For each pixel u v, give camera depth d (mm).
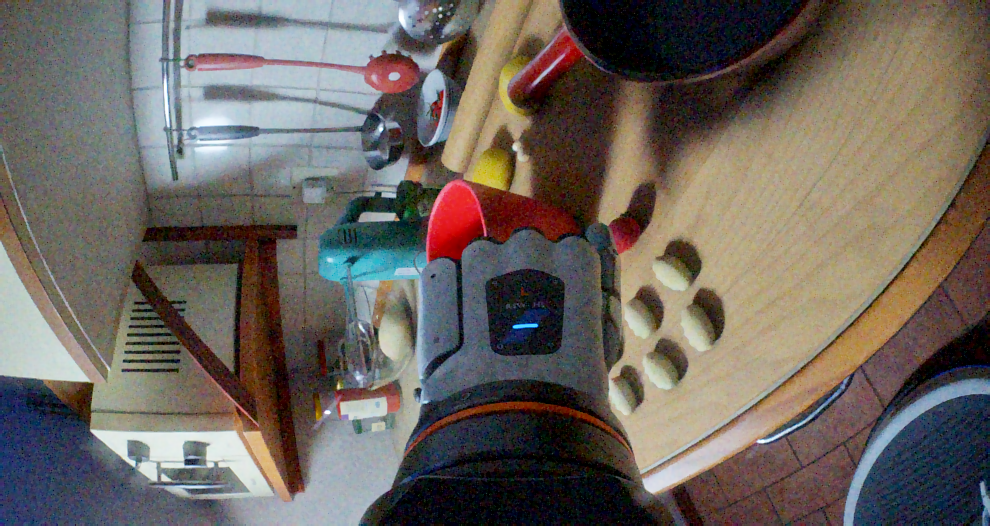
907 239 97
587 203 293
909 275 106
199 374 456
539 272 150
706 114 195
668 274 214
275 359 912
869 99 106
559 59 247
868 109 108
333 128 526
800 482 725
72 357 267
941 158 76
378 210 590
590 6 229
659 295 234
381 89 483
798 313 151
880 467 396
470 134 449
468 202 313
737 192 182
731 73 143
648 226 242
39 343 232
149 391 401
